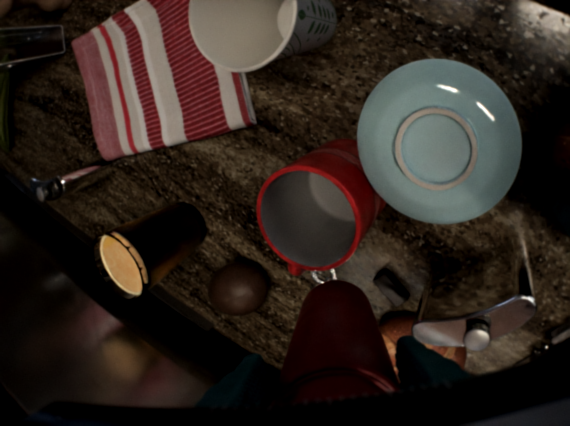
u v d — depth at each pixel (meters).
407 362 0.120
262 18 0.298
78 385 0.337
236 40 0.273
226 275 0.404
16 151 0.630
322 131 0.344
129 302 0.572
